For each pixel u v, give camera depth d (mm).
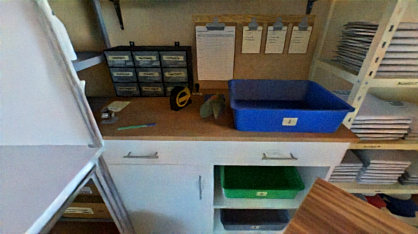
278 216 1199
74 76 481
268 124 652
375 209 402
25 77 486
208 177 782
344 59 809
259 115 629
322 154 704
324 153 701
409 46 613
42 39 438
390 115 759
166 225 985
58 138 592
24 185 458
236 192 921
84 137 591
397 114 767
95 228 1217
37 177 481
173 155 719
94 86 1129
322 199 424
